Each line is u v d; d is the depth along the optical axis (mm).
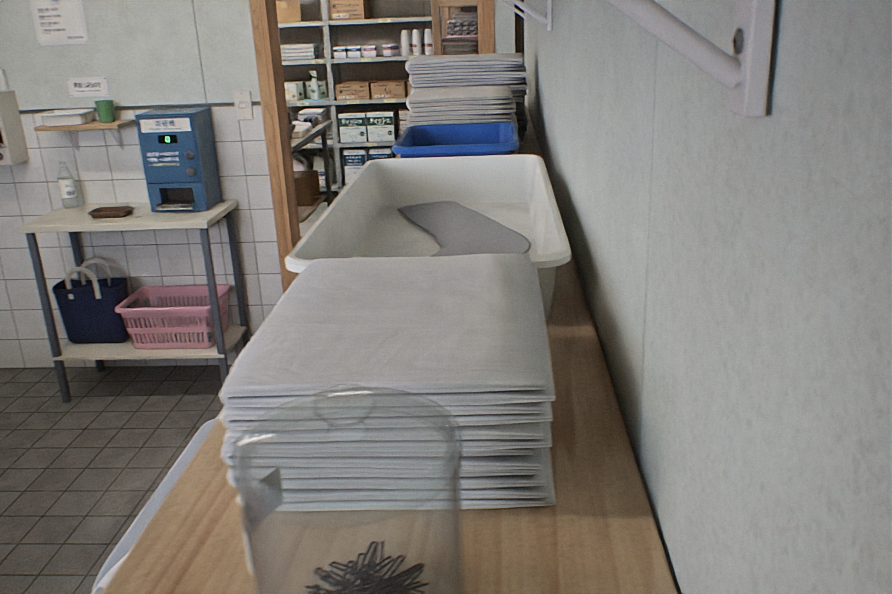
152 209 3372
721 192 276
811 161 196
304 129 5279
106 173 3559
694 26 309
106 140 3509
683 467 344
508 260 576
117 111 3464
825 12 186
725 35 267
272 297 3709
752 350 245
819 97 190
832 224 184
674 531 365
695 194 313
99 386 3674
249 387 396
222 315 3568
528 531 395
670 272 362
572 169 842
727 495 276
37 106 3477
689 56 224
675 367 356
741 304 256
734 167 260
